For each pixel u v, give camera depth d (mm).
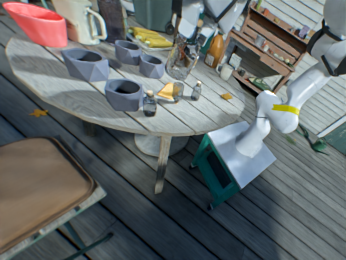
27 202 328
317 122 2768
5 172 343
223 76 907
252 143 702
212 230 849
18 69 346
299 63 2399
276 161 1633
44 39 420
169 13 2716
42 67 380
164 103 505
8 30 1174
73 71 387
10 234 292
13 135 732
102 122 355
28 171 363
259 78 2639
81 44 529
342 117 2512
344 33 373
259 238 944
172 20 3063
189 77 732
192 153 1170
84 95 380
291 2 2058
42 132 798
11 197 322
